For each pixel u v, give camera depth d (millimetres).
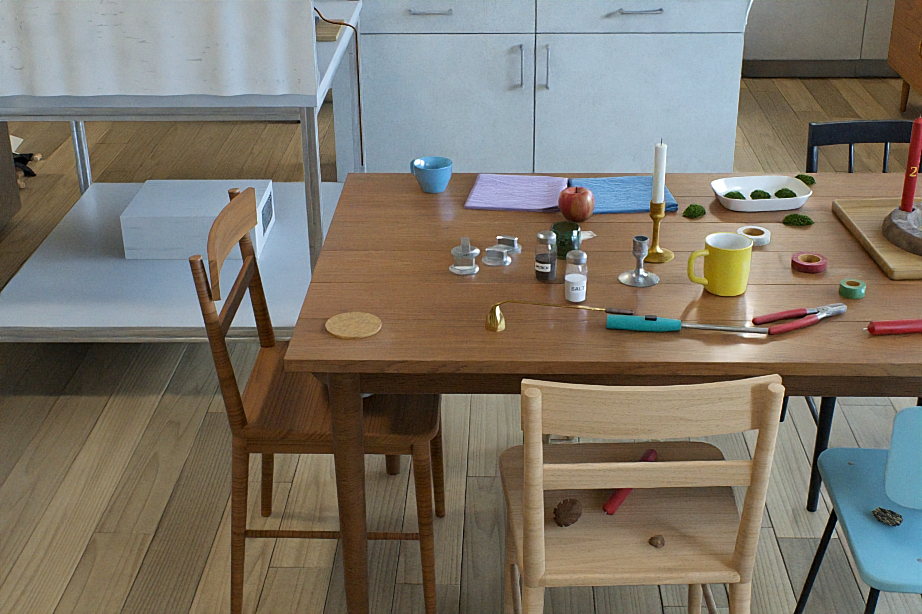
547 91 4207
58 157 5273
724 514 2132
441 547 2802
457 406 3365
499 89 4210
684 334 2100
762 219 2562
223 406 3378
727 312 2174
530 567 1973
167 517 2918
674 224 2543
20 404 3400
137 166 5159
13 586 2694
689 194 2697
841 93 6009
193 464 3121
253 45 2961
